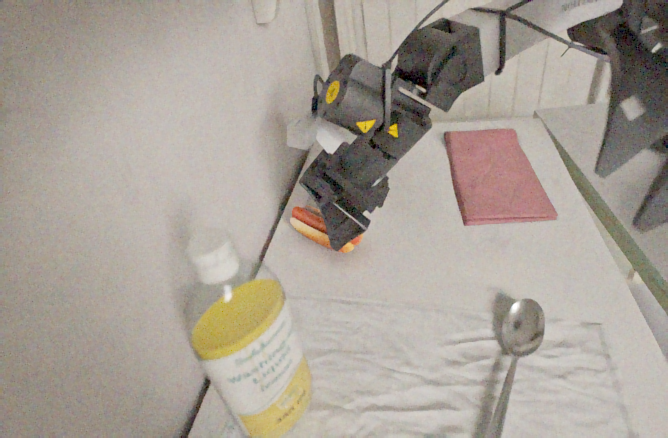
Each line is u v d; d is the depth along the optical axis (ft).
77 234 0.975
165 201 1.308
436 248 1.846
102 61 1.056
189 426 1.428
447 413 1.259
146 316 1.213
